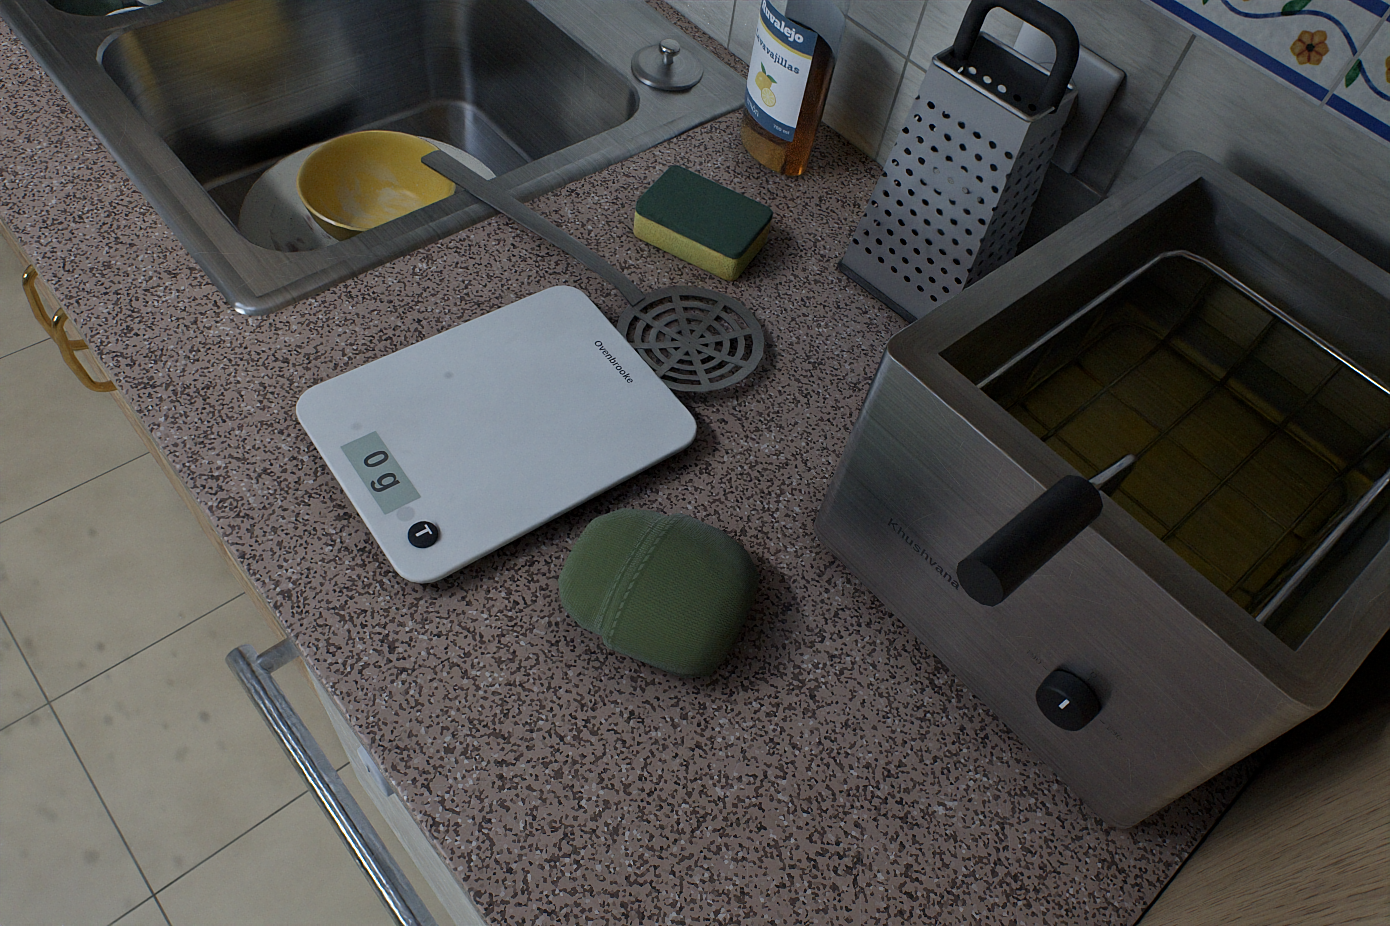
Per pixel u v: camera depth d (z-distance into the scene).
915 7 0.794
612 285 0.772
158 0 1.077
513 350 0.698
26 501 1.595
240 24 0.944
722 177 0.863
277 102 1.017
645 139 0.874
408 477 0.628
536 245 0.787
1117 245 0.602
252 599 1.344
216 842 1.339
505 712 0.566
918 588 0.582
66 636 1.477
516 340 0.704
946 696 0.605
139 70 0.907
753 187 0.861
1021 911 0.537
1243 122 0.647
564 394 0.681
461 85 1.132
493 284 0.757
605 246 0.796
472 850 0.522
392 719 0.556
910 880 0.540
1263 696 0.426
